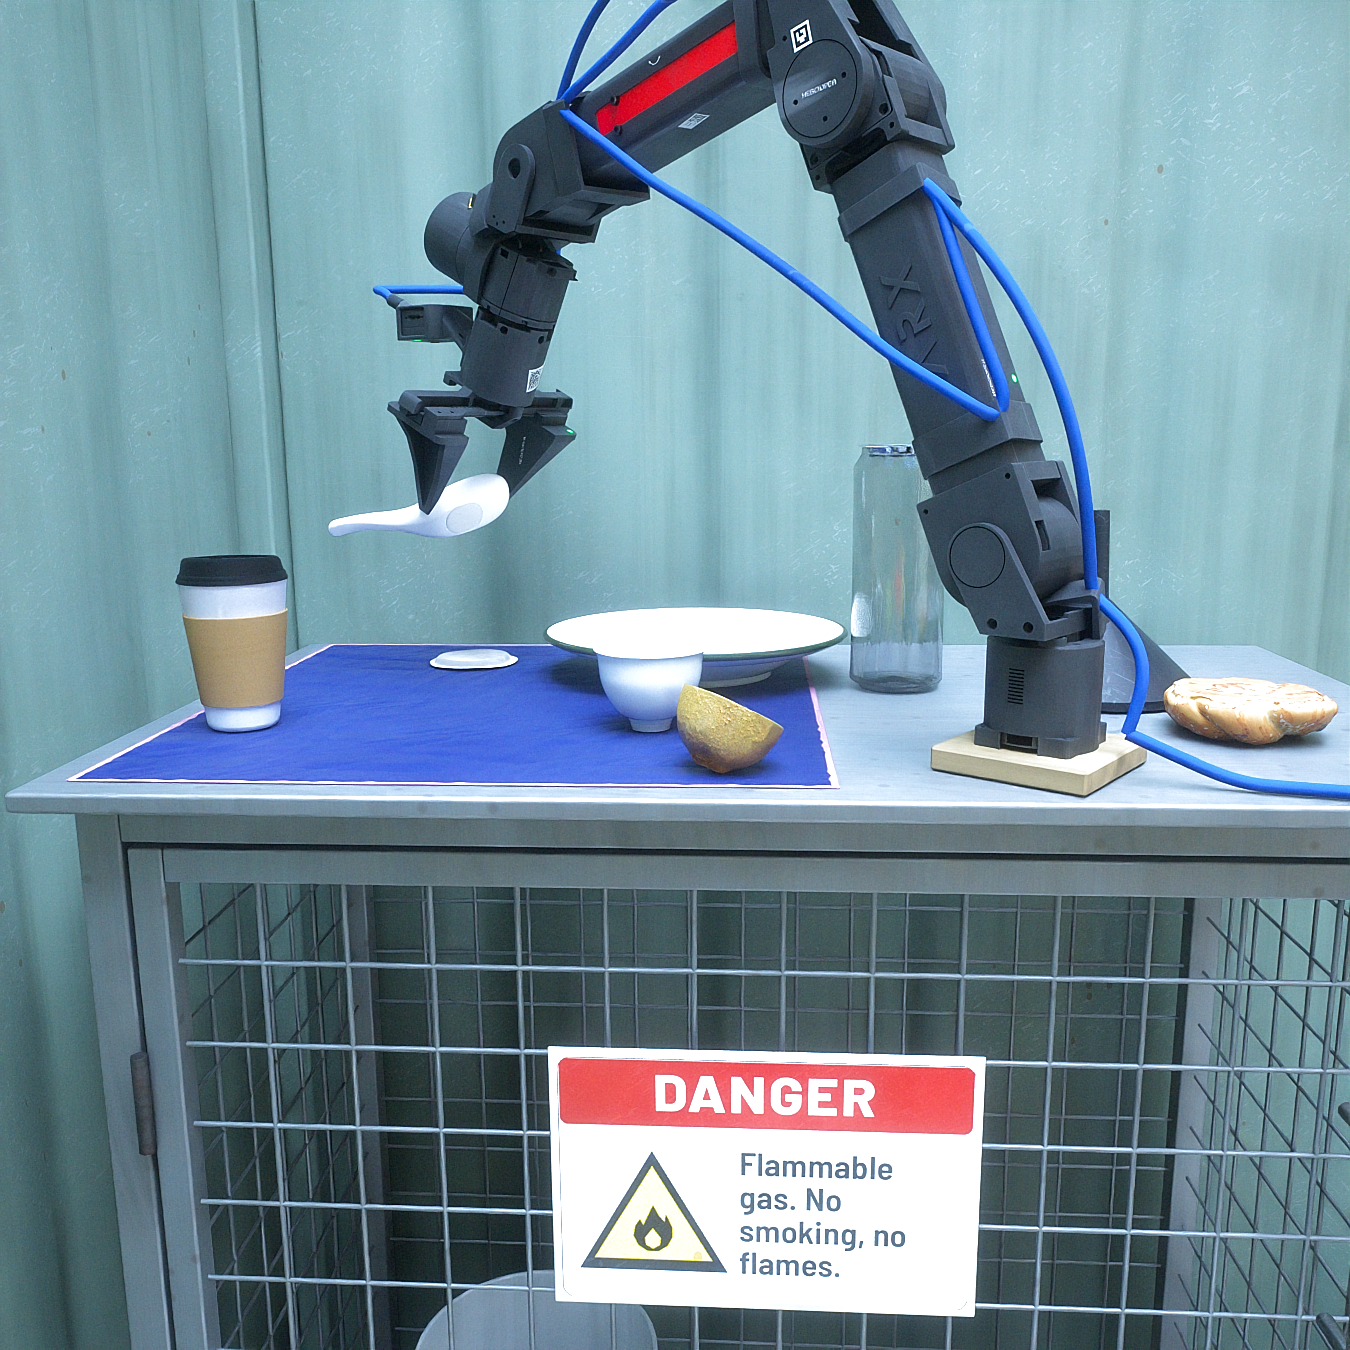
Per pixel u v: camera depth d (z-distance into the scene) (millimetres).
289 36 1055
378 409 1111
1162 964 1109
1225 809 616
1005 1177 1159
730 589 1122
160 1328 752
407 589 1142
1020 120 1029
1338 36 1001
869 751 725
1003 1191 1163
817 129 672
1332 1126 851
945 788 649
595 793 647
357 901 1136
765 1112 694
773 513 1106
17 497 791
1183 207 1050
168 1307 752
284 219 1085
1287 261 1037
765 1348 1271
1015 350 1065
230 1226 874
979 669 967
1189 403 1066
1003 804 624
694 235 1085
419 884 685
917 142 674
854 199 682
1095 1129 1224
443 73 1073
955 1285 707
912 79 680
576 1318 1086
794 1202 704
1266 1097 959
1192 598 1096
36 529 799
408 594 1143
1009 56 1021
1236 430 1066
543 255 892
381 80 1057
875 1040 1221
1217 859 657
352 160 1071
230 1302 1119
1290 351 1050
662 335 1104
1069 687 649
